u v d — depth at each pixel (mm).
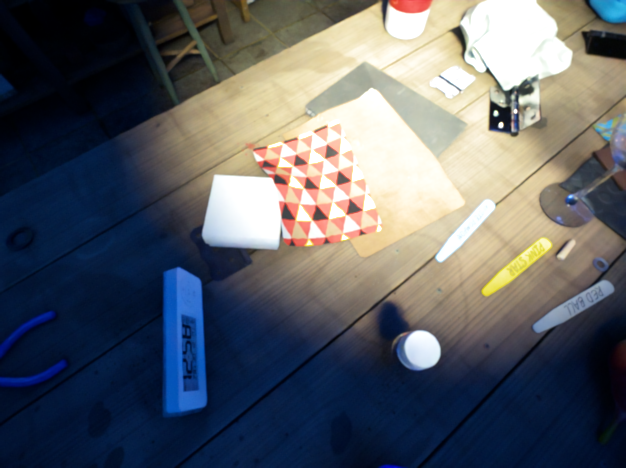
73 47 1477
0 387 348
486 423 331
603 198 439
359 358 359
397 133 478
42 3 1496
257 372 354
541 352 360
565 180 457
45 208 444
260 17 1917
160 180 463
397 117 491
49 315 375
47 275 403
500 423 331
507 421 331
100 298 390
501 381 352
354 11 1933
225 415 336
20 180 1434
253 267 406
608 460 315
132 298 390
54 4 1649
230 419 334
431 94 531
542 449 320
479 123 503
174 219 436
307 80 546
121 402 342
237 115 514
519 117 492
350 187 451
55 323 378
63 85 1455
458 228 424
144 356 361
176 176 465
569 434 326
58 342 369
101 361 359
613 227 421
